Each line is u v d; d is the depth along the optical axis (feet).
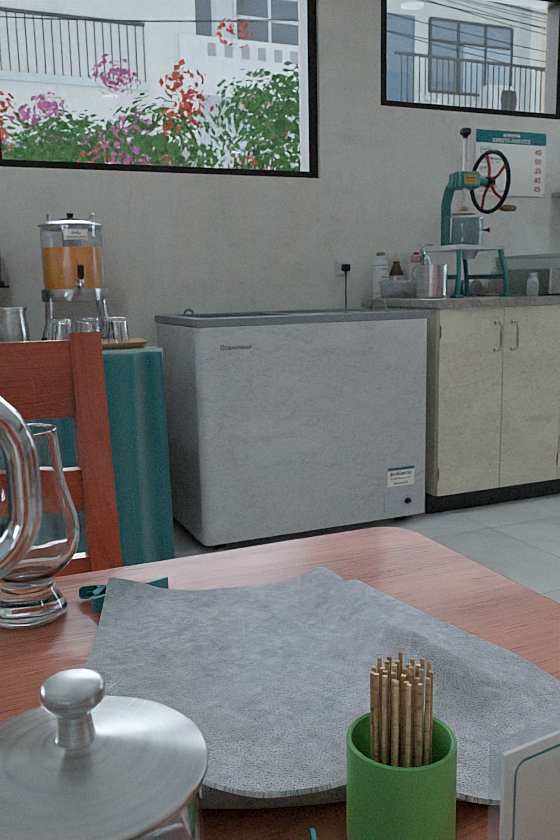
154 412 8.221
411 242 11.880
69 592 1.692
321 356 9.277
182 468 9.655
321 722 1.157
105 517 2.682
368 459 9.748
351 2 10.928
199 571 1.800
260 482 9.212
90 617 1.561
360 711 1.184
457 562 1.824
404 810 0.833
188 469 9.409
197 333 8.676
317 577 1.650
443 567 1.794
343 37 10.959
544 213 12.773
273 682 1.276
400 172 11.628
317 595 1.589
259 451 9.146
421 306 10.234
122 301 10.305
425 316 9.761
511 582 1.696
